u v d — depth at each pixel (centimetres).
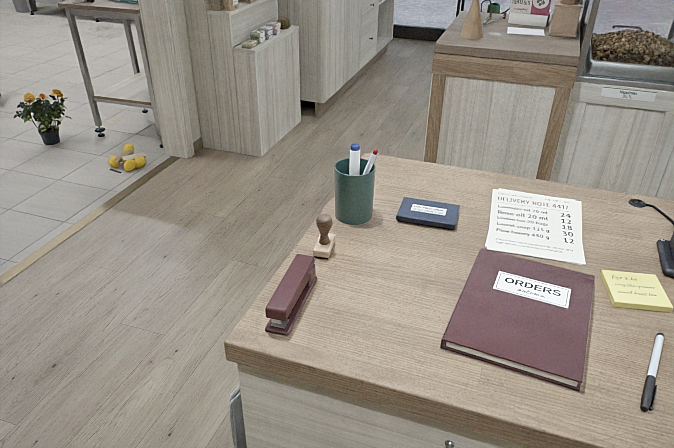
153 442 167.4
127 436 169.1
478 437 69.5
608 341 73.7
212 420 174.1
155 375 189.3
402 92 431.9
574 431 61.9
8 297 222.9
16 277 233.7
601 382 67.8
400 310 78.4
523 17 231.2
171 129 323.5
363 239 93.4
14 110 392.0
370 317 77.2
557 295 78.9
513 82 205.2
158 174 313.0
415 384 67.2
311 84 375.3
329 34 365.0
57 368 191.7
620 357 71.3
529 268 84.3
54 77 453.7
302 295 79.9
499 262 85.5
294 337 73.7
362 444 77.8
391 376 68.2
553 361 68.4
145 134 359.6
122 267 240.1
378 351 71.7
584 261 88.3
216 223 270.4
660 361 70.8
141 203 285.8
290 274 78.1
